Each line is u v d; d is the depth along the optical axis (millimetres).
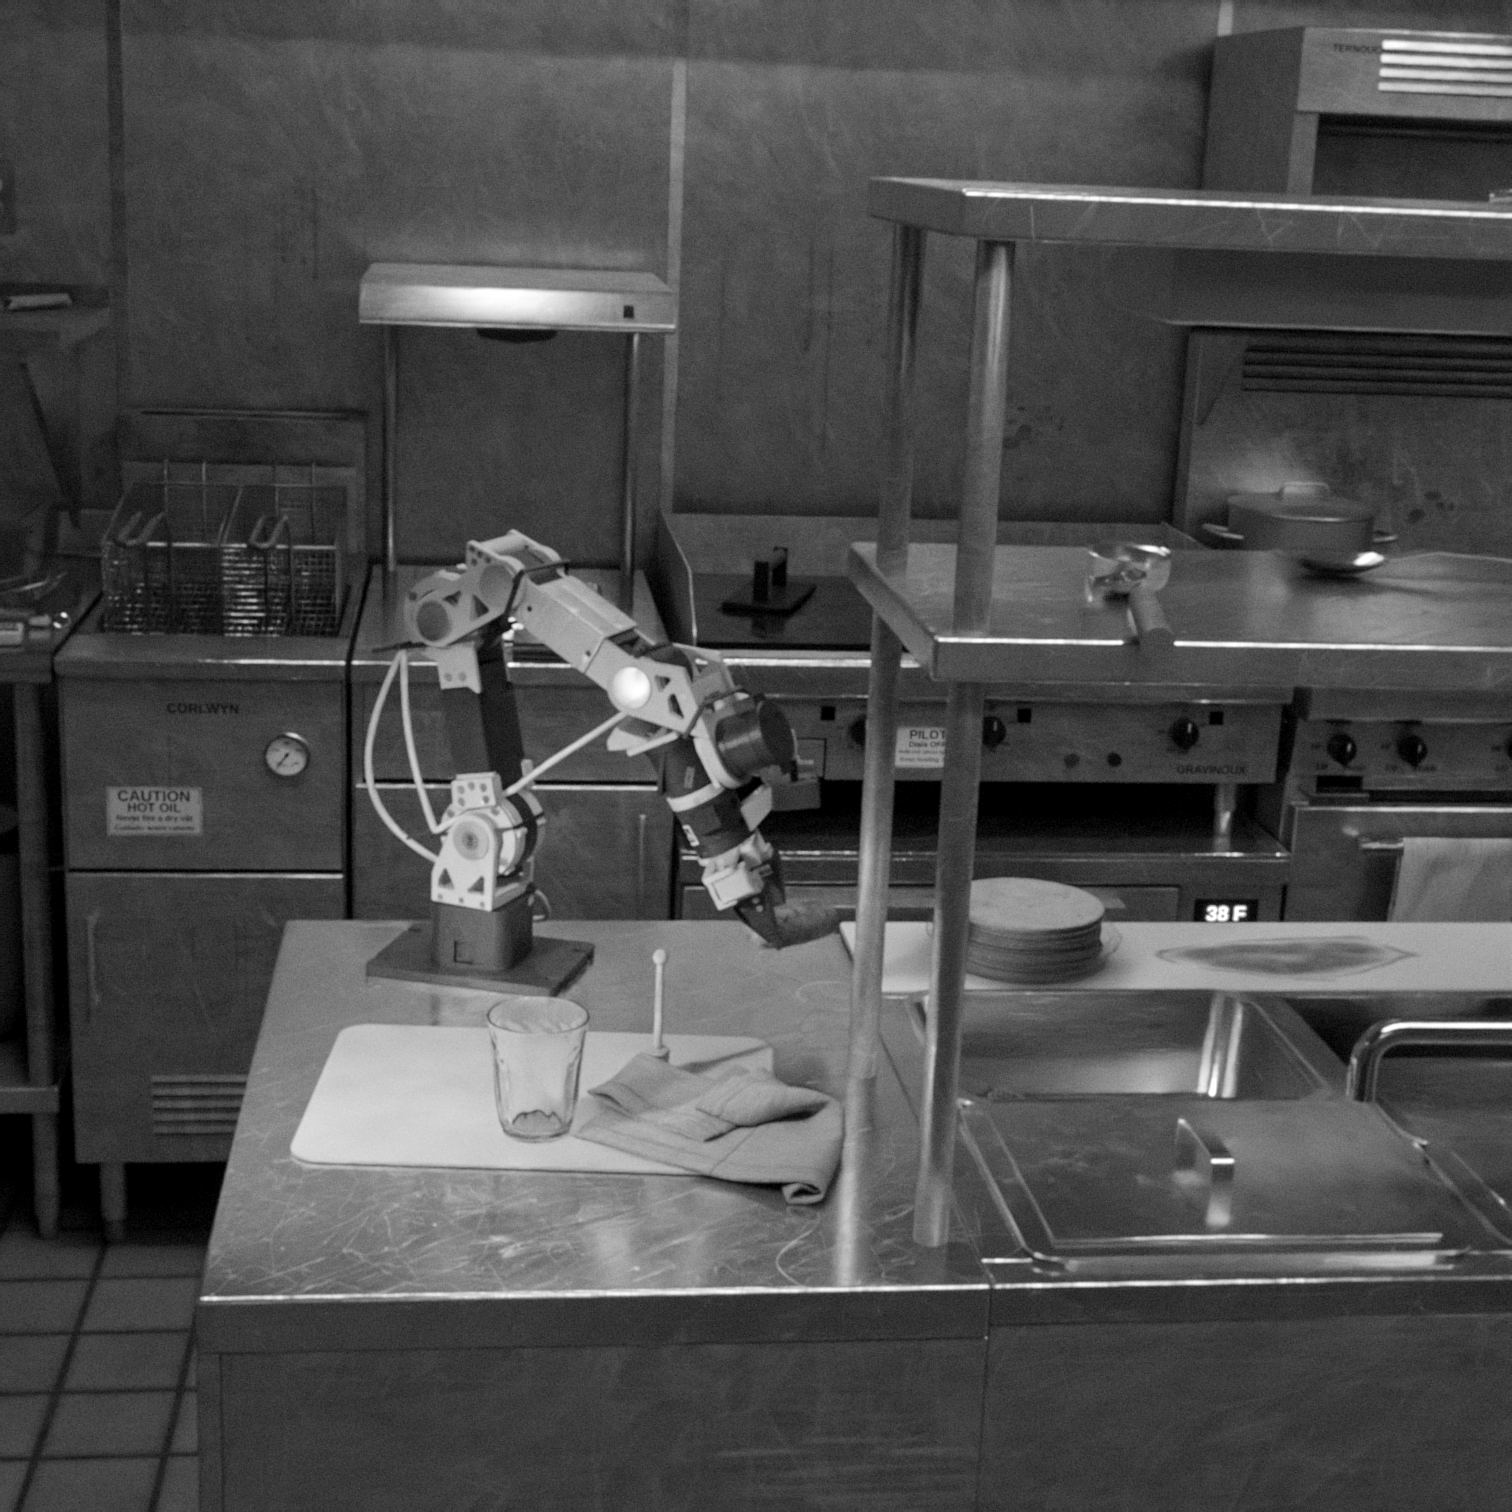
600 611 2023
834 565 3988
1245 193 1743
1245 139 3746
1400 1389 1644
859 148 3924
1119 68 3940
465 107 3832
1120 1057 2140
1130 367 4077
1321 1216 1683
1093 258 4019
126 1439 2989
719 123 3886
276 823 3319
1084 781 3469
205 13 3747
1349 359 4006
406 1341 1541
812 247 3958
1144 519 4152
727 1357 1574
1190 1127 1760
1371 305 1588
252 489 3751
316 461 3798
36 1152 3462
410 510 3994
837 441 4050
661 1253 1607
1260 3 3940
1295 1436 1644
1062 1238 1632
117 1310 3309
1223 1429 1635
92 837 3293
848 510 4084
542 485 4009
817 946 2231
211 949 3340
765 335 3987
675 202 3909
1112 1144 1790
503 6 3797
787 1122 1800
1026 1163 1750
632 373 3876
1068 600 1640
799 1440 1597
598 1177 1719
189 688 3254
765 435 4032
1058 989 2134
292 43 3774
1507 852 3489
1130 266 1668
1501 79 3537
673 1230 1641
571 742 3340
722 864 1974
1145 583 1642
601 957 2176
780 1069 1933
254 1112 1805
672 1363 1570
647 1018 2032
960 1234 1654
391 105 3817
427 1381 1552
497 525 4018
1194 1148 1789
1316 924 2361
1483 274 1592
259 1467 1554
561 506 4023
